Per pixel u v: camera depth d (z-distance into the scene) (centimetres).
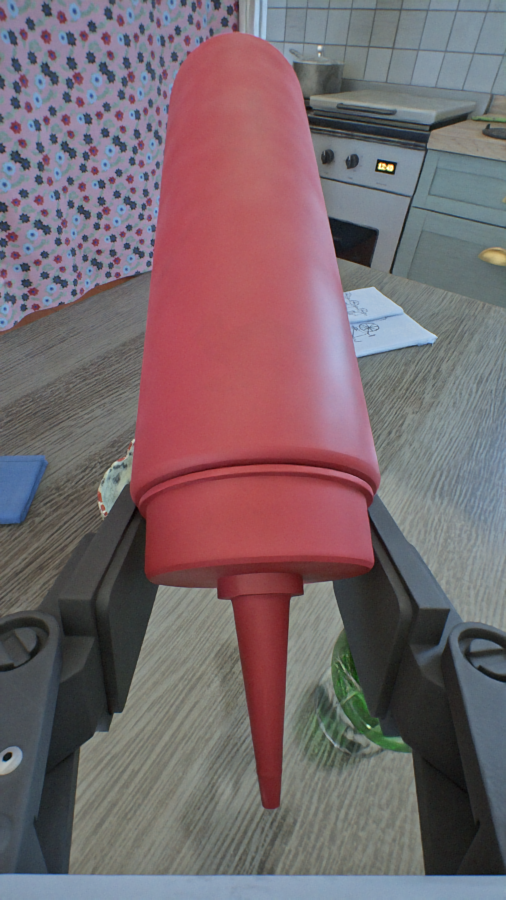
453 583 38.5
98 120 64.9
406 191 120.7
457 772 5.9
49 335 66.8
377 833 26.1
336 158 127.5
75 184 67.5
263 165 9.5
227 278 7.8
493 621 36.1
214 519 6.1
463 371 63.5
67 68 58.5
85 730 6.2
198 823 26.2
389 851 25.5
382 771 28.4
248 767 28.3
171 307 8.1
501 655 5.8
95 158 67.7
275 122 10.6
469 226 116.0
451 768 5.9
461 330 72.6
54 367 60.6
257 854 25.3
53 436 50.5
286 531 5.9
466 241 119.2
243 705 30.9
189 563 6.1
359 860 25.2
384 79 156.6
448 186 114.2
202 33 72.1
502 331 72.9
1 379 58.2
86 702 6.0
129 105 66.7
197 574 6.8
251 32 74.8
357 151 122.7
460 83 143.6
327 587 37.8
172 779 27.7
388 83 151.9
